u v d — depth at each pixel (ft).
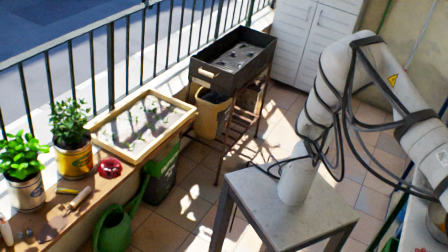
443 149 1.743
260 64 7.544
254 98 9.290
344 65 2.109
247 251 6.841
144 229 6.884
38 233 4.405
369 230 7.617
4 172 4.393
